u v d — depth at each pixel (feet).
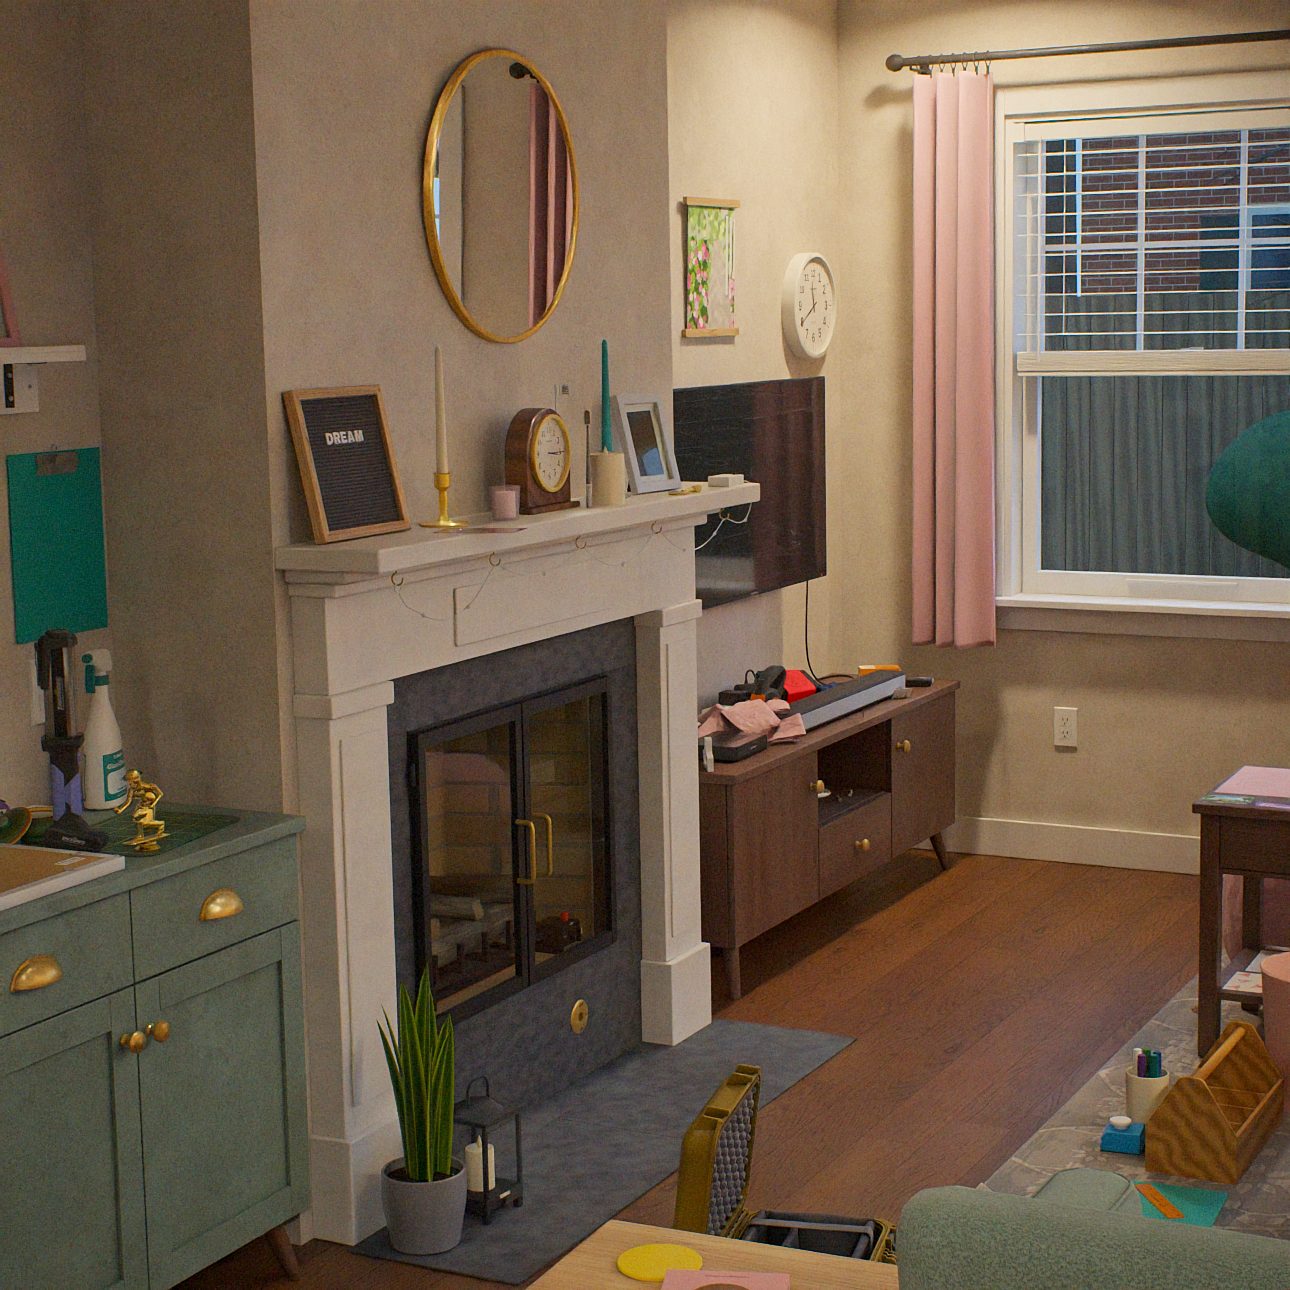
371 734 13.652
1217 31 20.993
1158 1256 6.572
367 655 13.612
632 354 16.789
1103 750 22.356
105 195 13.370
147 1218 11.982
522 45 15.263
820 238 22.521
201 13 12.899
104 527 13.679
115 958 11.664
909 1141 15.216
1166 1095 15.294
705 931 18.341
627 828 16.982
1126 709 22.198
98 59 13.265
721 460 19.743
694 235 20.075
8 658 13.031
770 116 21.402
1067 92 21.634
